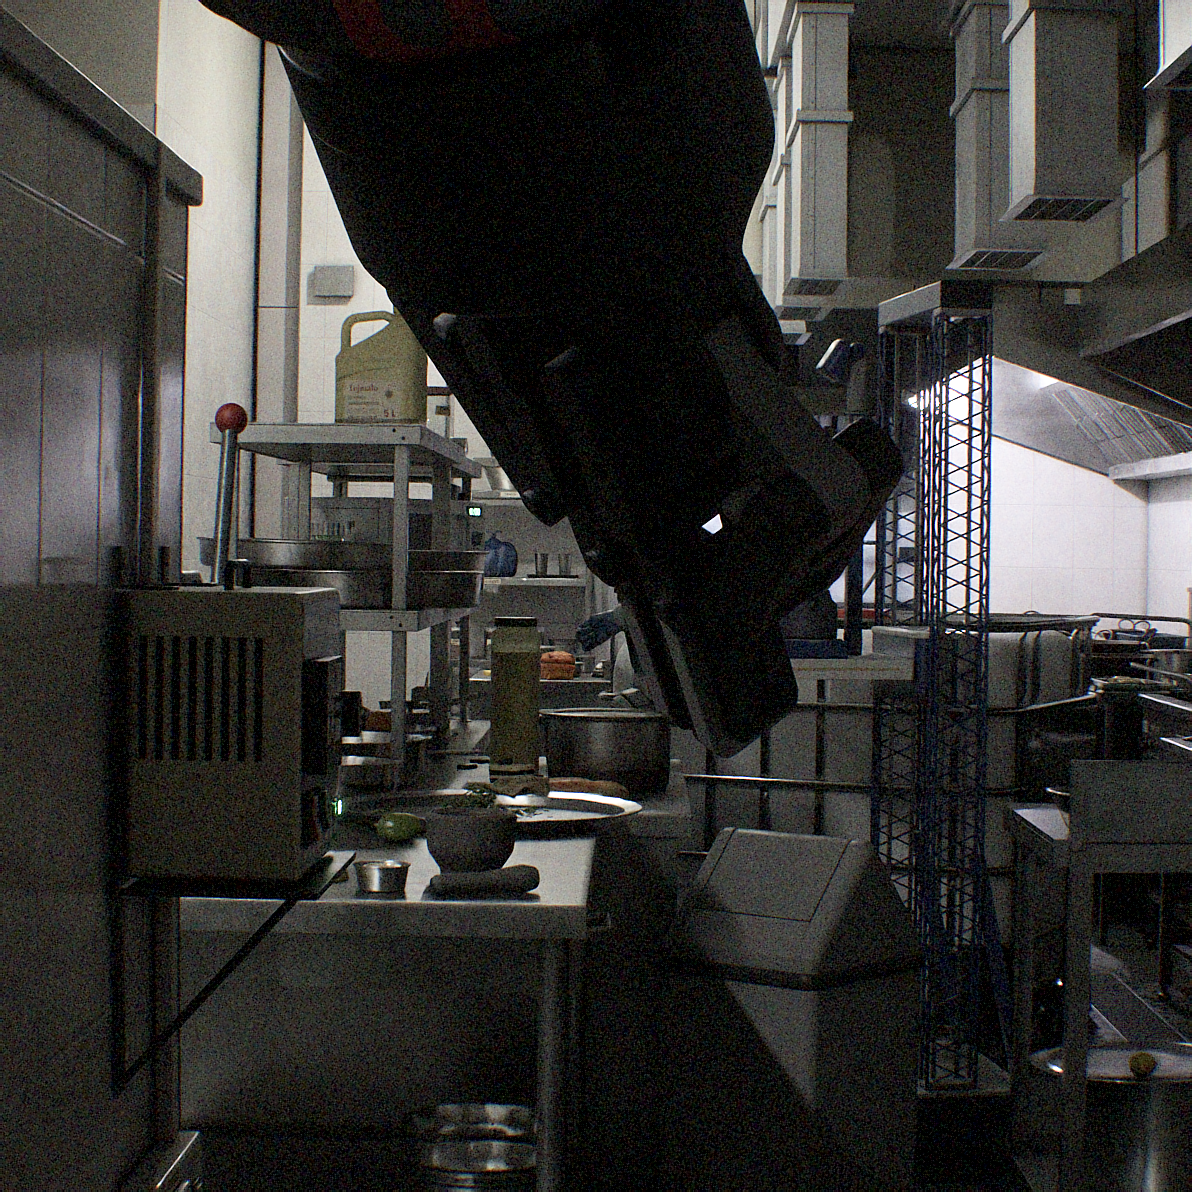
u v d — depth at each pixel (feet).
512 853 13.263
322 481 35.327
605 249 1.355
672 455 1.478
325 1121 16.767
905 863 22.973
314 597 6.930
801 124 27.042
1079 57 22.295
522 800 15.606
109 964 6.718
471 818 12.018
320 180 35.279
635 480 1.512
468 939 12.429
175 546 7.654
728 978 15.506
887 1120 15.791
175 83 29.164
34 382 5.800
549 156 1.314
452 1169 13.999
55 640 6.063
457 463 20.591
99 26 28.068
